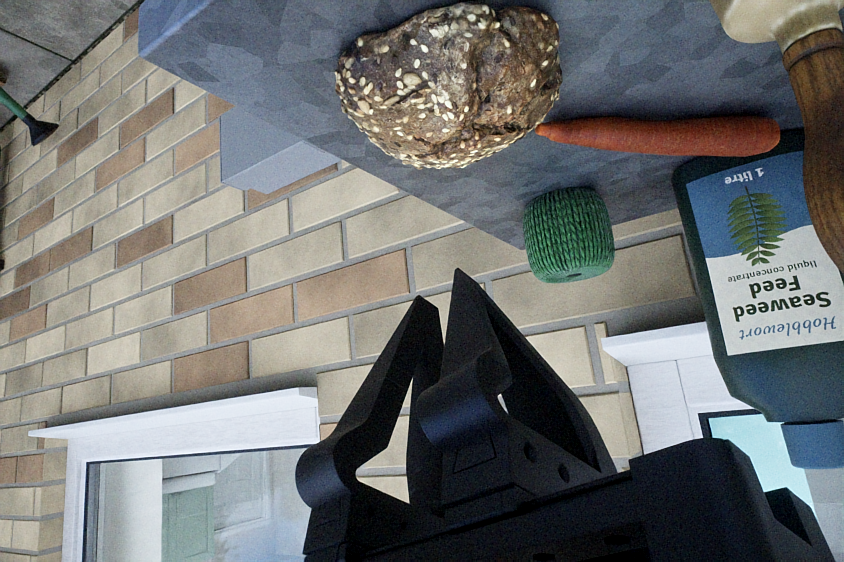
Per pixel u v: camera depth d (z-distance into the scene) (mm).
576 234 439
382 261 751
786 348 366
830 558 87
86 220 1305
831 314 357
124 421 1010
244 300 913
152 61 253
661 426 564
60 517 1252
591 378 565
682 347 522
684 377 559
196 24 233
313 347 804
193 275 1016
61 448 1285
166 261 1070
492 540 100
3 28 1339
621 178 448
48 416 1271
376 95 257
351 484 141
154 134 1175
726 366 394
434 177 409
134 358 1088
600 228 442
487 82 250
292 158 789
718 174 406
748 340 381
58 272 1352
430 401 120
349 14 236
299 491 150
